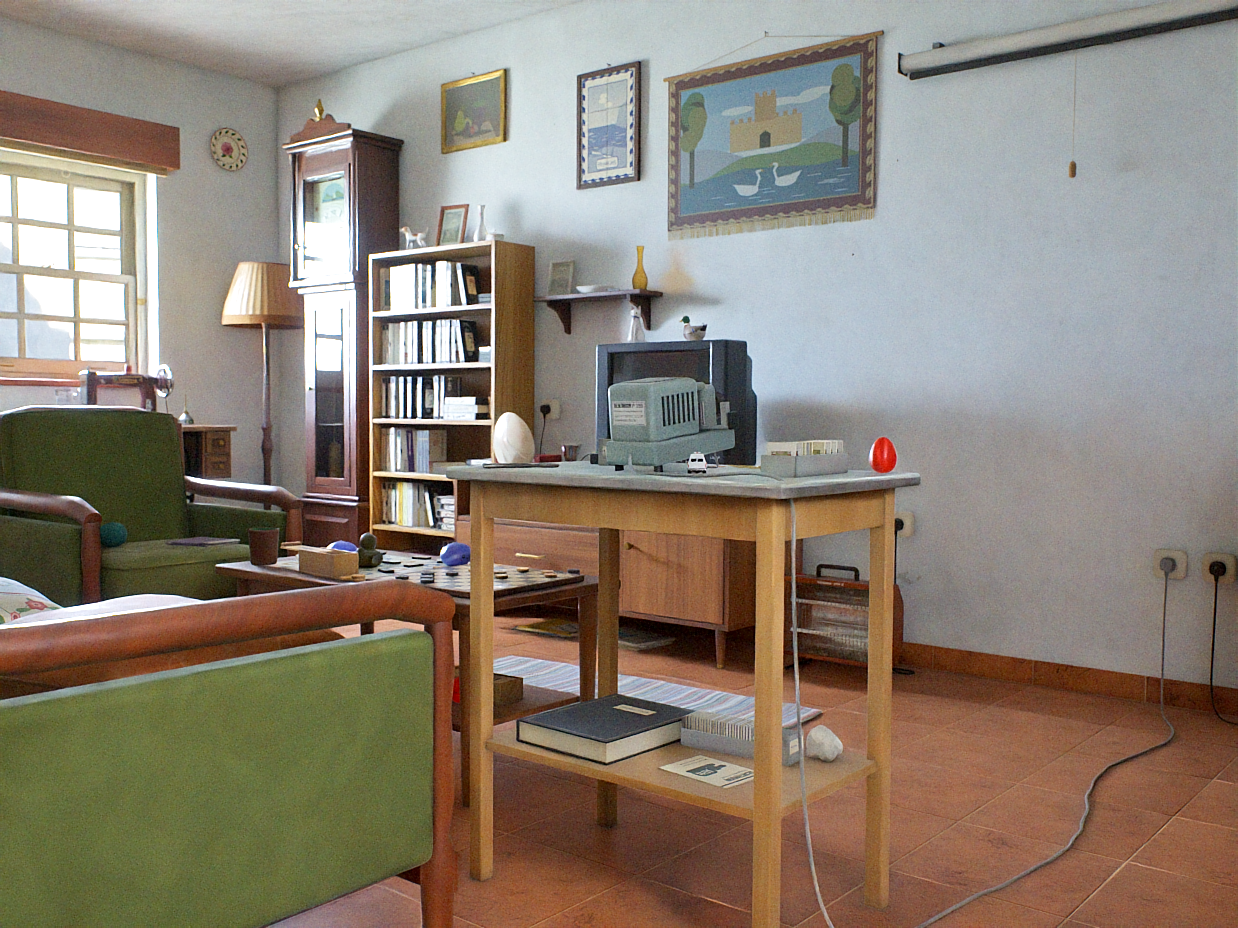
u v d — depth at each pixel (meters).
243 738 1.475
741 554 3.873
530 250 4.977
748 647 4.284
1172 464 3.448
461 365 4.962
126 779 1.358
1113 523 3.557
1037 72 3.661
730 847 2.312
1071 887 2.136
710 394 2.061
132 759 1.363
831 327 4.139
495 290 4.826
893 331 3.990
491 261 5.158
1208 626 3.401
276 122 6.149
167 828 1.400
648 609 4.031
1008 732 3.167
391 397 5.334
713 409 2.069
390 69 5.579
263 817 1.502
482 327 5.207
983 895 2.098
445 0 4.820
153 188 5.662
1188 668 3.438
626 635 4.379
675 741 2.122
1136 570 3.520
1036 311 3.684
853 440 4.098
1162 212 3.445
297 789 1.540
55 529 3.207
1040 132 3.660
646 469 2.066
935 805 2.571
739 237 4.370
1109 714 3.368
